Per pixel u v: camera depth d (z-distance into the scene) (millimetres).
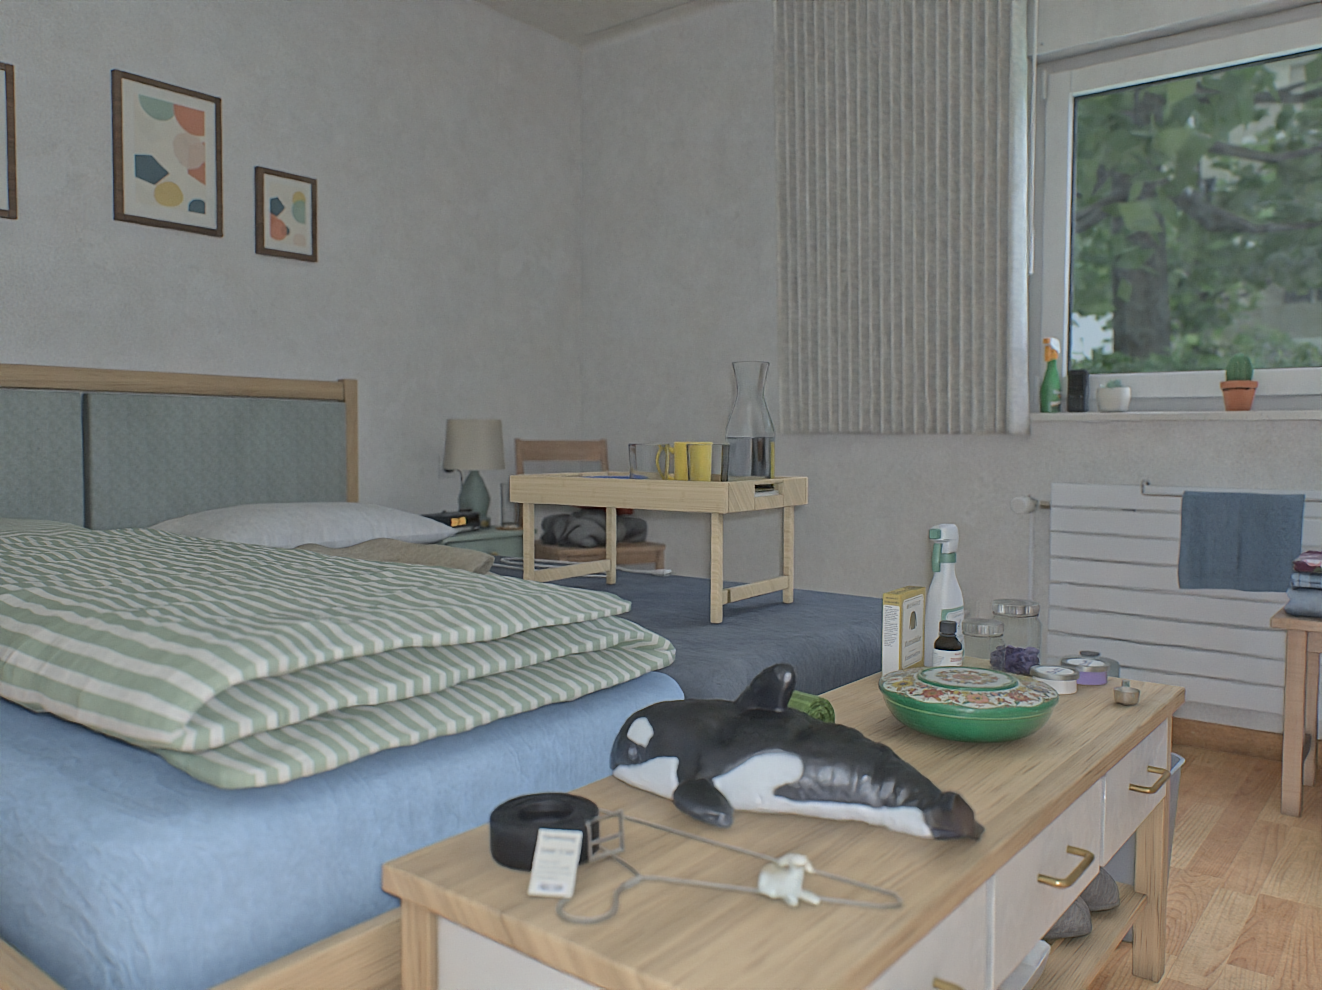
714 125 3764
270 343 3133
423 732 1024
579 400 4223
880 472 3395
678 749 1078
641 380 4020
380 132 3419
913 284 3248
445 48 3620
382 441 3467
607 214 4102
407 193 3513
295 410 3121
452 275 3679
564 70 4090
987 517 3174
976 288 3084
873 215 3279
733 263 3732
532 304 3995
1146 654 2828
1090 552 2911
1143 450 2888
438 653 1129
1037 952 1374
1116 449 2932
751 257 3683
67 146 2666
